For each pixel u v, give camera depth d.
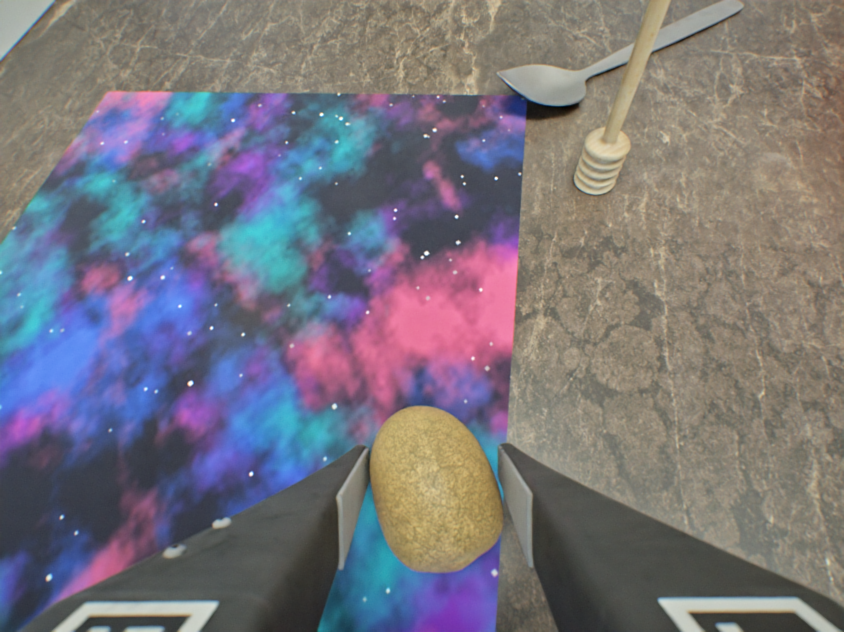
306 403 0.178
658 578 0.060
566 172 0.224
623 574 0.061
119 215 0.238
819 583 0.137
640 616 0.053
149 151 0.260
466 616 0.140
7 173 0.268
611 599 0.057
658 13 0.145
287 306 0.200
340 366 0.184
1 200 0.257
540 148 0.233
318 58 0.290
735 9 0.268
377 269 0.204
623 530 0.075
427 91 0.264
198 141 0.259
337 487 0.102
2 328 0.211
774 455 0.155
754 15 0.265
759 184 0.208
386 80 0.272
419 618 0.141
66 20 0.347
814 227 0.195
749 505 0.148
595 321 0.185
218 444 0.174
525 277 0.198
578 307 0.189
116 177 0.252
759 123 0.226
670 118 0.234
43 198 0.250
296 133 0.254
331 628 0.142
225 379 0.186
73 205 0.245
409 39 0.290
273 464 0.168
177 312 0.205
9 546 0.164
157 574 0.064
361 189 0.228
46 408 0.189
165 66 0.304
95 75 0.308
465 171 0.227
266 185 0.237
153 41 0.320
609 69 0.256
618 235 0.203
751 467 0.154
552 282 0.195
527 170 0.227
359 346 0.187
